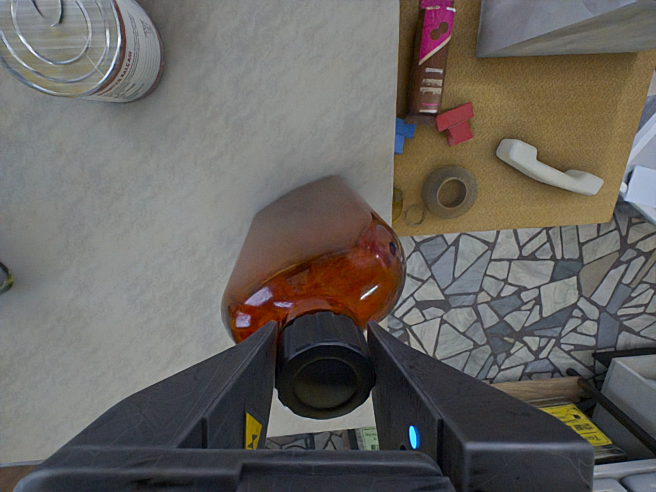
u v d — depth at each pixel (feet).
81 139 0.869
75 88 0.635
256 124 0.889
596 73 1.775
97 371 1.132
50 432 1.211
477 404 0.211
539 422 0.190
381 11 0.818
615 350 5.204
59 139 0.865
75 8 0.591
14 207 0.918
